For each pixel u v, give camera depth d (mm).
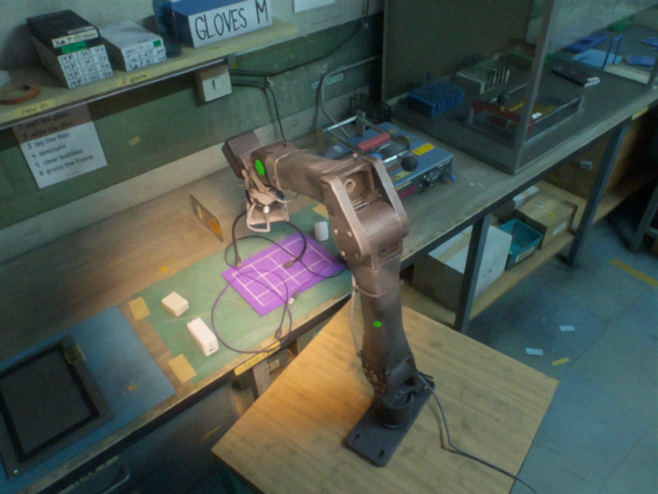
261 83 1512
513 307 2150
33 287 1223
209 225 1333
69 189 1323
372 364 808
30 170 1239
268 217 960
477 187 1474
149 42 1071
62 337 1100
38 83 1043
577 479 1606
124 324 1122
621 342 1997
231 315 1135
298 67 1598
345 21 1627
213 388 1022
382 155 1461
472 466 827
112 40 1082
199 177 1555
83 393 980
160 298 1182
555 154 1593
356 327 1052
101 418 944
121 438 924
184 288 1204
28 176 1243
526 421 883
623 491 1575
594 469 1628
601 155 2277
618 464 1638
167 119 1402
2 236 1267
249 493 968
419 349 1005
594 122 1713
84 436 925
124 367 1036
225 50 1169
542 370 1912
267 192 896
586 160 2341
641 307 2128
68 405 967
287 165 771
